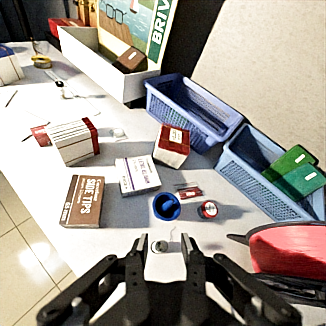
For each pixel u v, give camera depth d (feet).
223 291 0.321
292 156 1.374
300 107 1.251
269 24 1.097
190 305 0.206
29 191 0.861
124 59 1.479
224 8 1.213
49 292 2.403
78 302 0.236
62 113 1.289
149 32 1.318
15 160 0.938
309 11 0.932
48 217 0.815
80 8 1.821
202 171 1.377
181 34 1.550
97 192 0.852
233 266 0.321
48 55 1.770
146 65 1.540
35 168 0.949
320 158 1.345
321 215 1.046
